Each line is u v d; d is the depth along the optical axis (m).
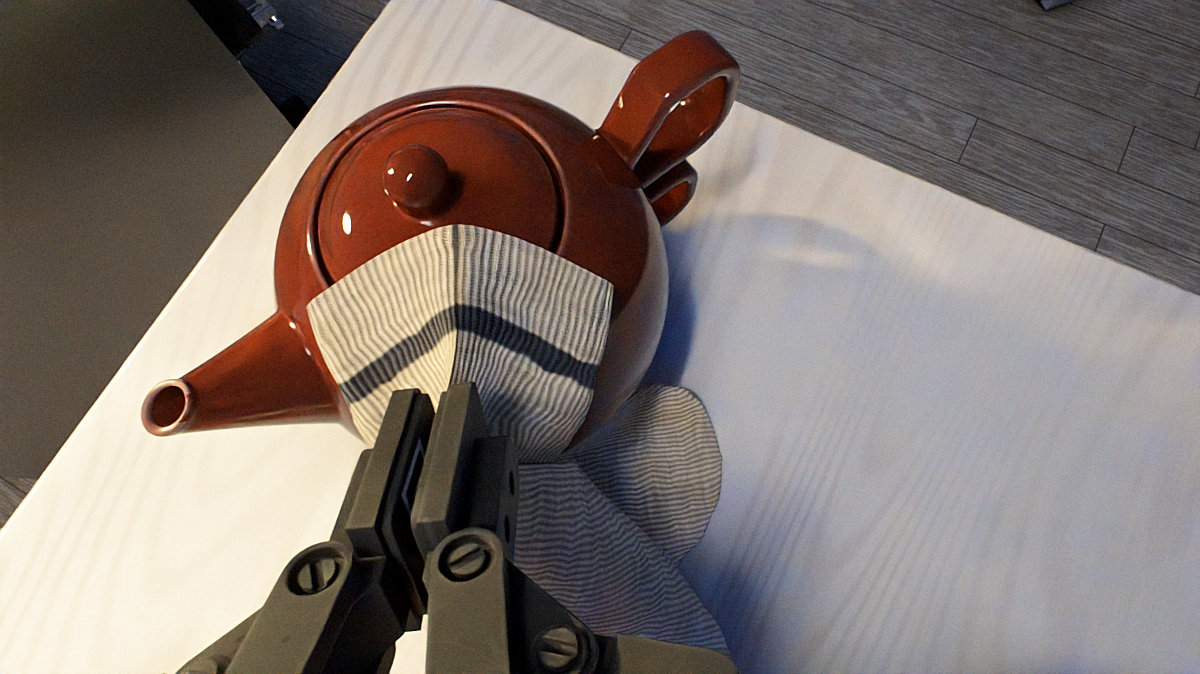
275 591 0.109
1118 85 1.234
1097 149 1.200
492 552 0.114
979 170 1.199
